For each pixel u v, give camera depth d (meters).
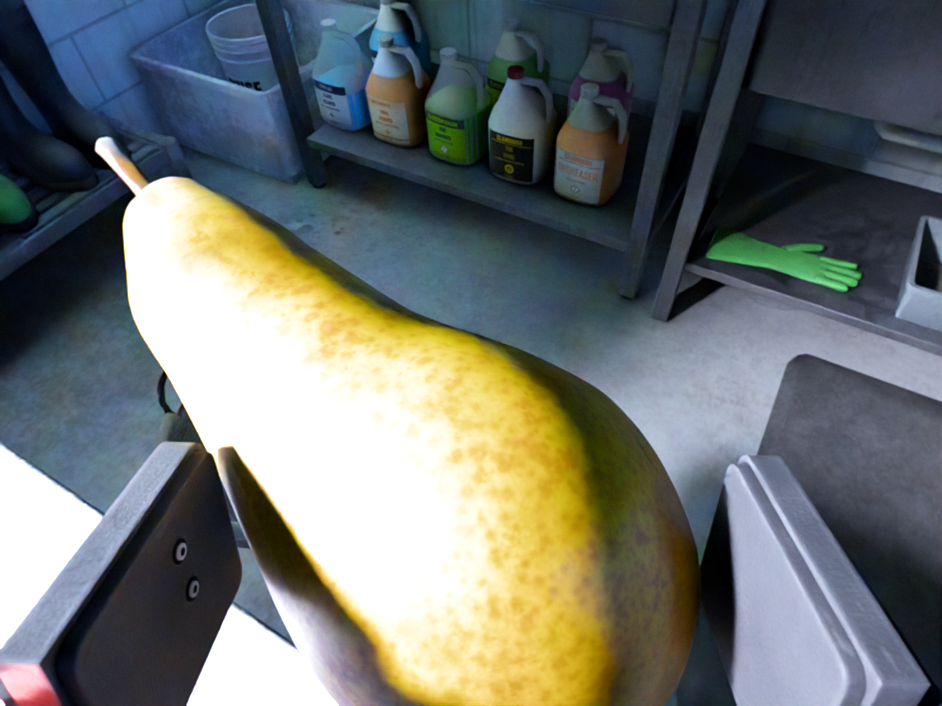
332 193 1.896
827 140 1.614
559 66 1.849
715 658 1.043
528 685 0.078
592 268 1.657
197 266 0.105
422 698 0.080
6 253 1.464
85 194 1.601
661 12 1.040
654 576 0.086
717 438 1.322
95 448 1.353
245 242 0.108
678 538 0.094
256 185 1.934
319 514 0.085
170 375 0.108
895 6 0.888
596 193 1.494
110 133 1.623
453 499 0.080
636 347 1.484
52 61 1.567
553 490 0.081
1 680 0.068
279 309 0.099
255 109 1.749
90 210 1.601
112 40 1.834
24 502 0.283
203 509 0.093
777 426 1.324
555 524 0.080
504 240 1.737
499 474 0.081
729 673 0.094
